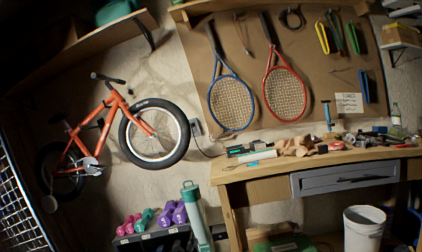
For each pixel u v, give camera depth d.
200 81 1.141
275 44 0.957
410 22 0.555
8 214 1.172
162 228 1.362
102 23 0.813
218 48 1.019
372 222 1.203
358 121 1.121
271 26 0.895
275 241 1.426
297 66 1.008
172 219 1.320
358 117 1.091
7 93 0.971
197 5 0.783
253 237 1.484
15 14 0.757
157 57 1.094
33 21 0.897
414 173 0.797
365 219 1.239
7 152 0.662
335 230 1.549
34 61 0.910
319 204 1.467
